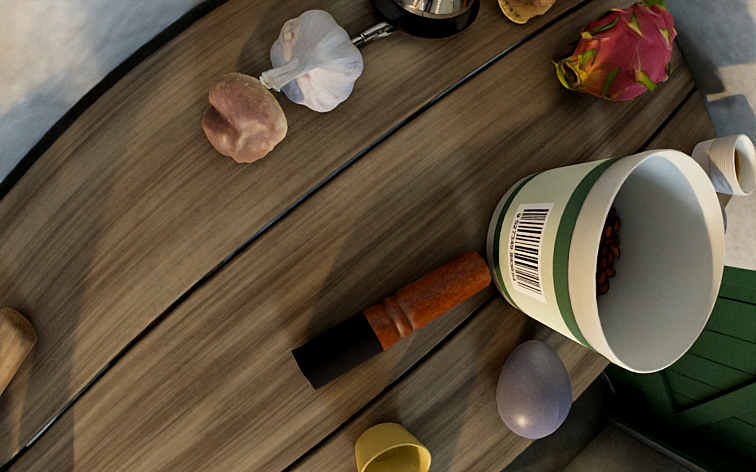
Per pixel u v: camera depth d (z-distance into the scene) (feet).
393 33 0.929
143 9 0.652
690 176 0.764
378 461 1.007
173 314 0.846
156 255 0.823
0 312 0.654
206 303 0.866
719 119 1.308
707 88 1.269
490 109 1.019
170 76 0.794
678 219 0.875
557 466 4.743
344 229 0.941
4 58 0.439
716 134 1.318
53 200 0.736
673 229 0.899
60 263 0.753
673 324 0.835
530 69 1.044
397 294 0.930
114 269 0.796
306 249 0.920
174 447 0.862
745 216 1.459
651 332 0.860
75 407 0.779
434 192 0.995
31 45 0.466
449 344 1.042
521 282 0.891
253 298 0.895
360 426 0.993
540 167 1.076
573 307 0.721
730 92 1.183
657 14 0.874
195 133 0.825
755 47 0.980
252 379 0.909
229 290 0.879
